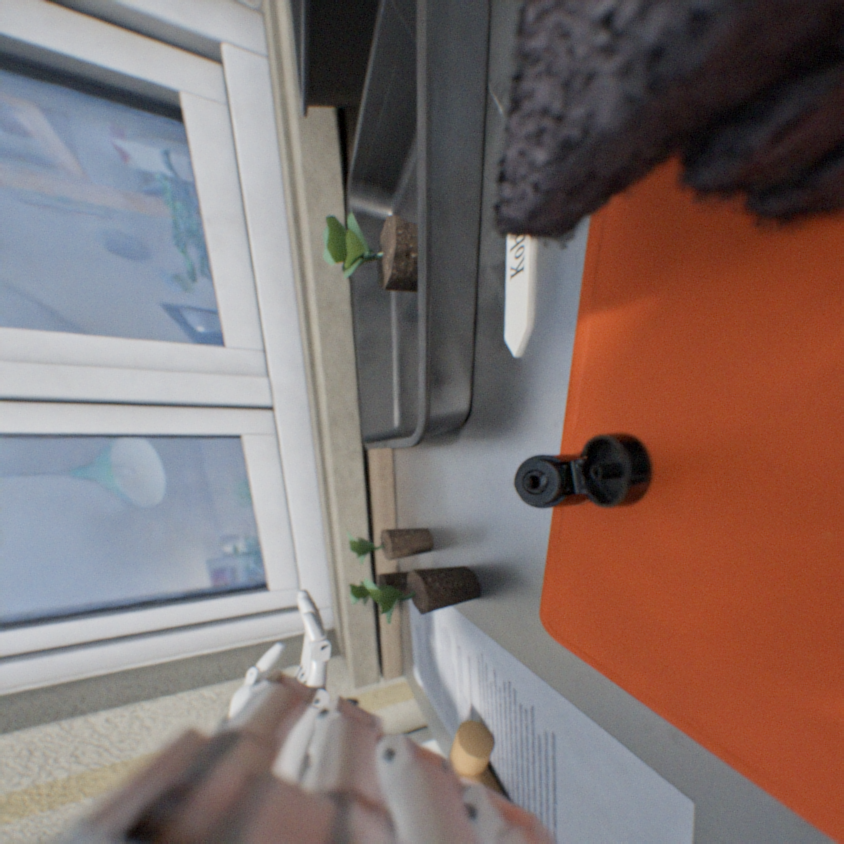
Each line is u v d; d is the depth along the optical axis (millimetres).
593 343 113
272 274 393
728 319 78
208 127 354
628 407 104
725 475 82
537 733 174
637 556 107
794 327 68
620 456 88
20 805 357
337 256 171
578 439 124
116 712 368
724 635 87
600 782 136
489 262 163
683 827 104
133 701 380
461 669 261
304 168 268
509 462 168
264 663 258
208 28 323
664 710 105
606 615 122
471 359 183
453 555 249
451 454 231
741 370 77
